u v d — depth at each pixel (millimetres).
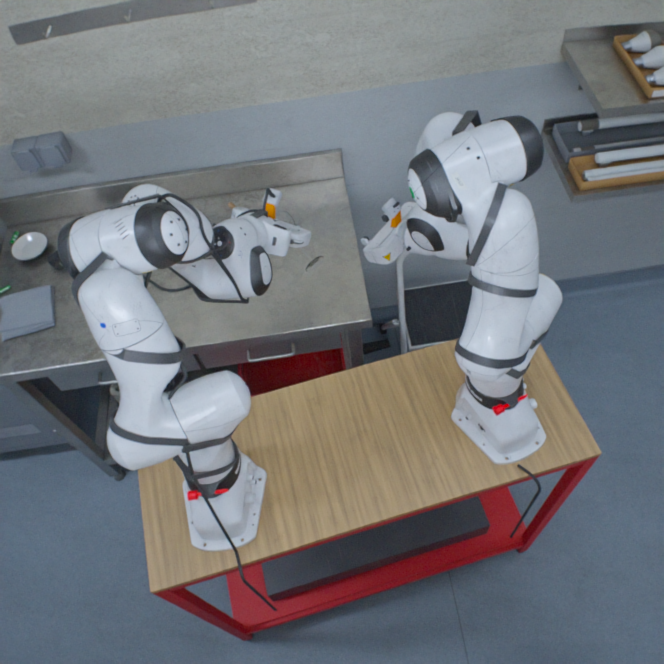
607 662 1931
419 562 2001
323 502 1331
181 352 1006
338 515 1314
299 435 1420
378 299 2555
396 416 1429
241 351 1728
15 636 2091
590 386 2462
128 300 931
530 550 2140
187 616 2101
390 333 2664
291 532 1302
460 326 2115
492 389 1260
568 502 2220
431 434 1399
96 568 2208
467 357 1087
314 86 1673
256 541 1297
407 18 1545
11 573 2214
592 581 2071
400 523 1972
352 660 1994
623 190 1754
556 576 2088
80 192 1841
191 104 1669
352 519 1307
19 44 1445
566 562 2110
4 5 1358
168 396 1058
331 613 2075
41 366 1618
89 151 1750
